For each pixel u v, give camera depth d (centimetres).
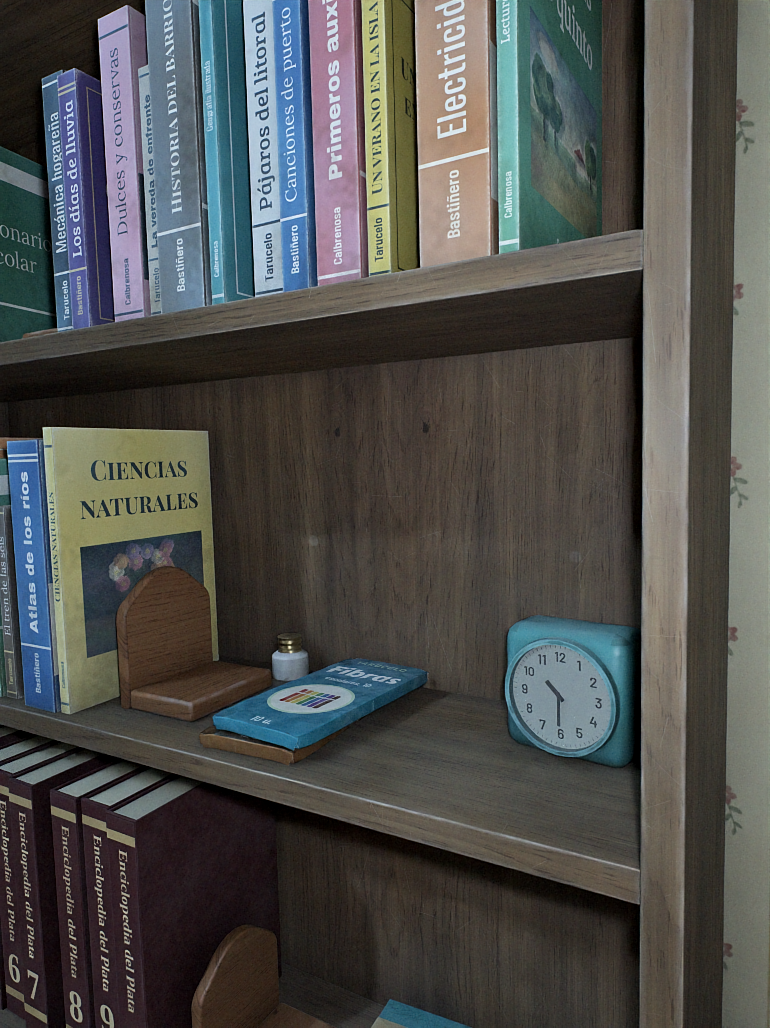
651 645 36.1
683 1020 37.1
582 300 42.0
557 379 59.6
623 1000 61.4
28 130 87.2
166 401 82.9
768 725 55.9
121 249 55.3
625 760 49.2
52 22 66.1
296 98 45.6
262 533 77.3
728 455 52.7
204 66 49.6
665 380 34.7
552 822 43.0
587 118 51.0
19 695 68.6
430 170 41.3
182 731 59.1
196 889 67.5
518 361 61.2
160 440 72.1
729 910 58.5
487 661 65.1
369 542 70.5
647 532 35.7
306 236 46.1
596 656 49.2
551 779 48.6
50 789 70.2
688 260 33.8
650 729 36.5
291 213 46.5
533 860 40.9
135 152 53.7
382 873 73.2
